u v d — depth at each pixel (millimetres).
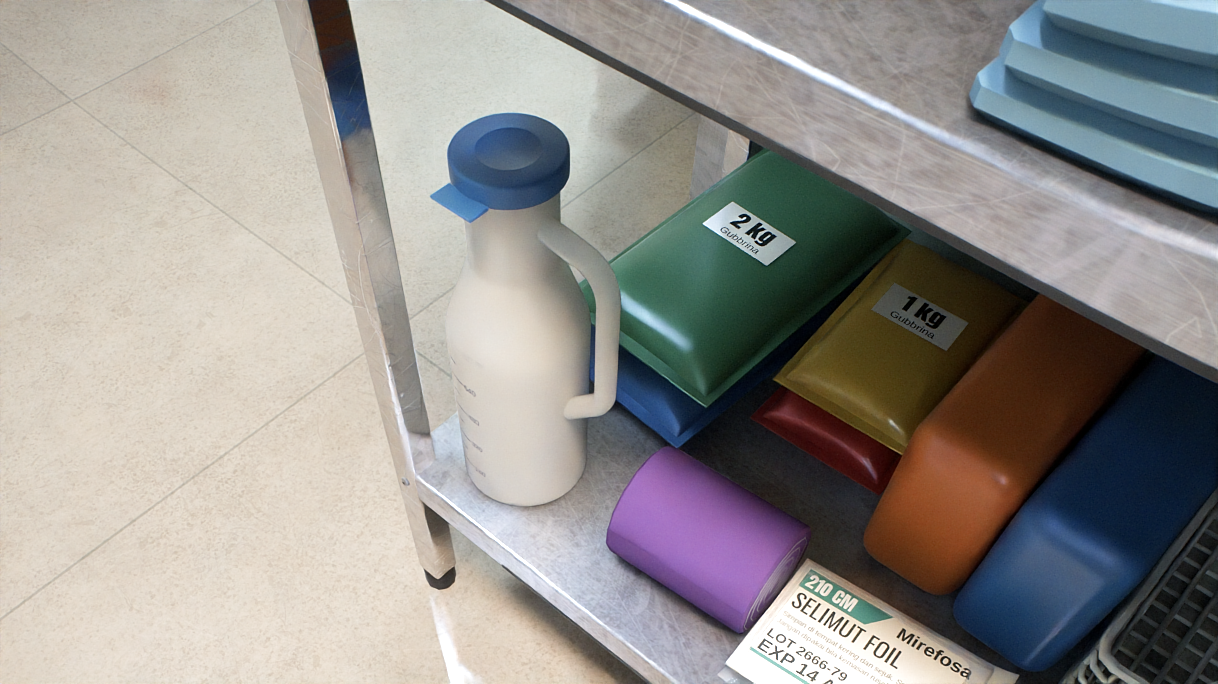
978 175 241
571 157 1085
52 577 824
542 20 306
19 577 825
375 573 823
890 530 589
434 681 773
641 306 631
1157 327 235
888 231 686
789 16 264
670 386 658
